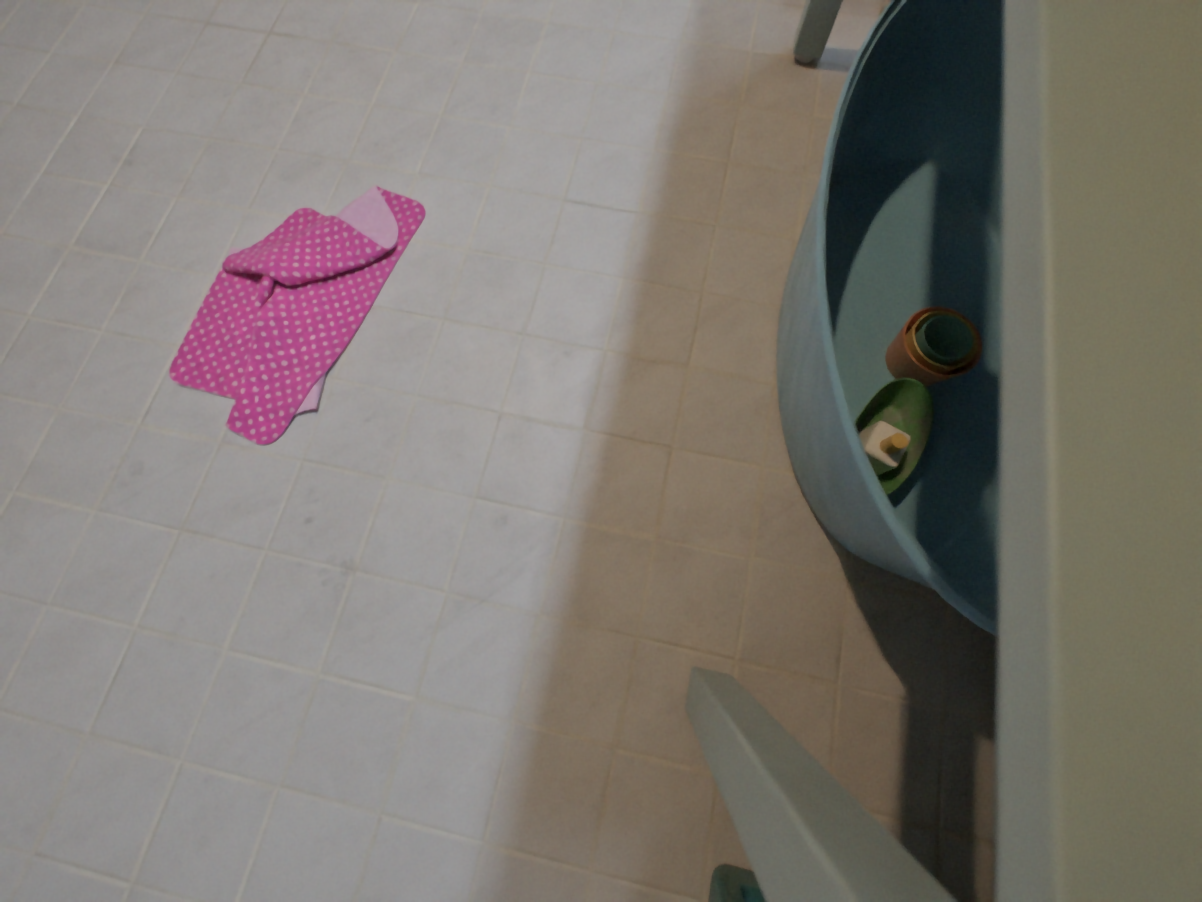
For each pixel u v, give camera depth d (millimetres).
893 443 442
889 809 428
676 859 421
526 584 484
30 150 642
